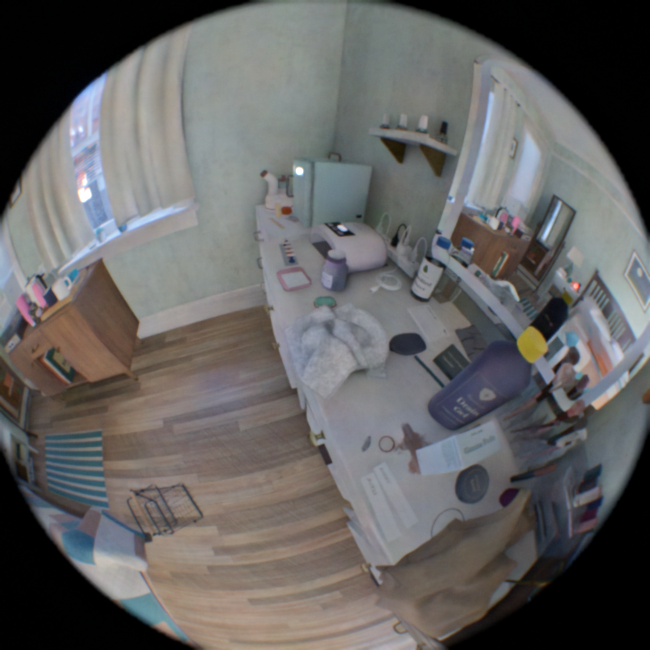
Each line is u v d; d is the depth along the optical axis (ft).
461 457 0.594
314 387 1.144
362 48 0.820
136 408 3.020
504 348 0.607
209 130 1.828
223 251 3.624
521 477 0.655
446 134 0.973
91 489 1.525
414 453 0.926
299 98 1.847
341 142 2.490
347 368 1.117
